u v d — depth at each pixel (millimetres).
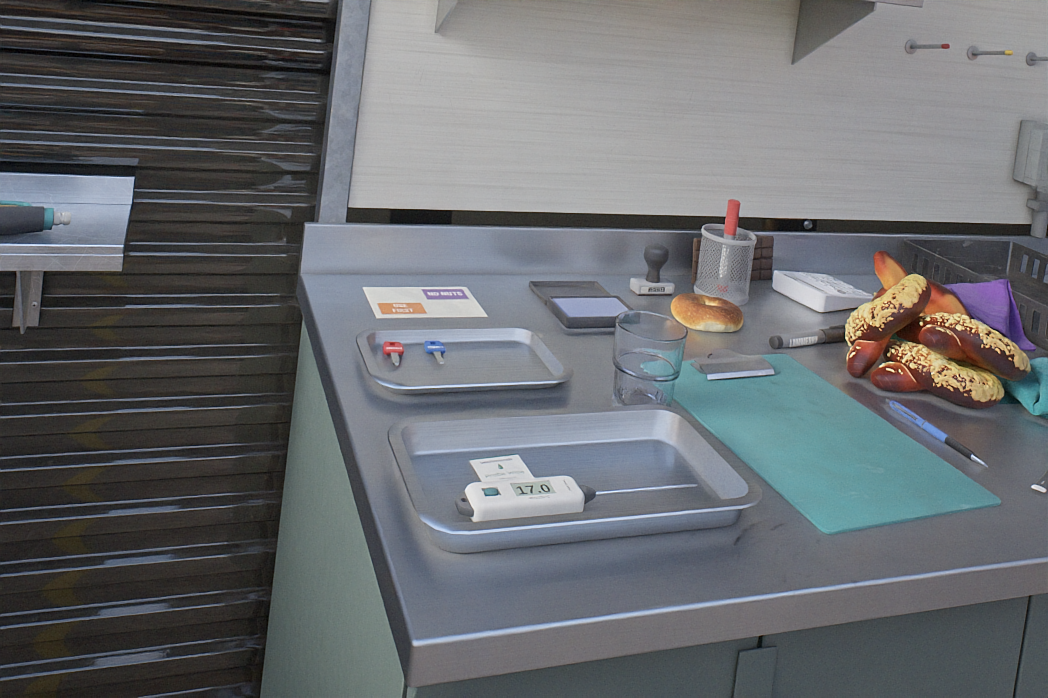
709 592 732
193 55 1356
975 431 1064
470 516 774
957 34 1643
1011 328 1381
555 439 920
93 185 1256
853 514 859
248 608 1872
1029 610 863
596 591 717
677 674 740
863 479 923
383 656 742
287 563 1213
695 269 1445
